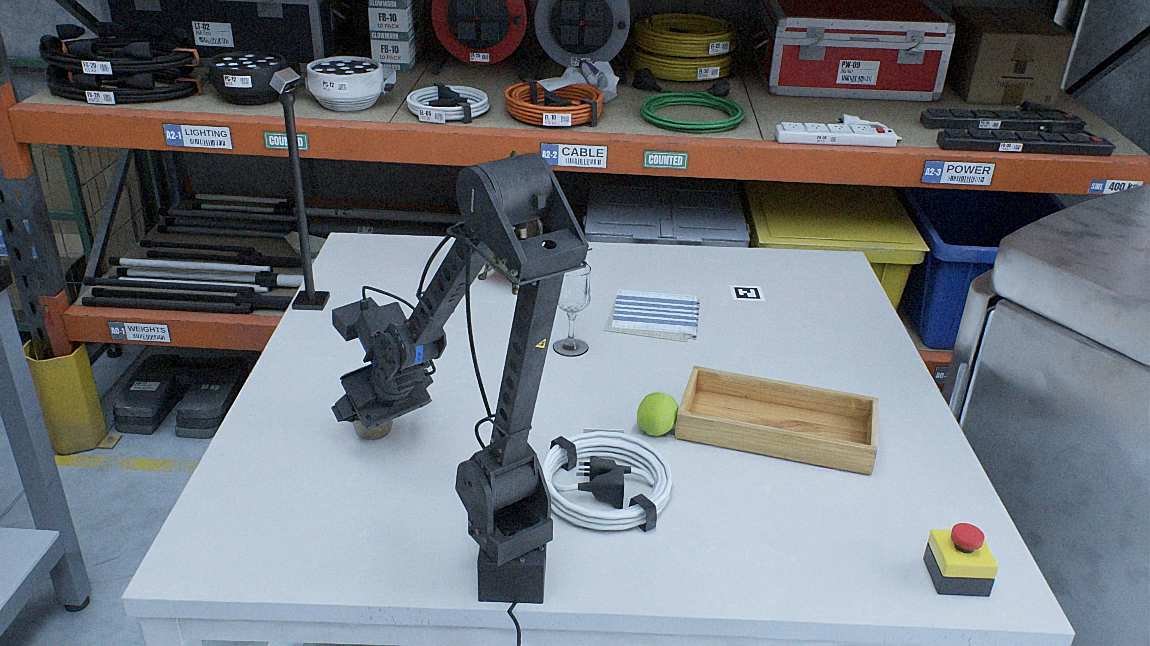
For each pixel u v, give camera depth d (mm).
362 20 3030
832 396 1624
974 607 1285
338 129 2244
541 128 2278
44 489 2020
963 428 1843
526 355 1075
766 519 1419
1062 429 1667
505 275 991
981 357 1789
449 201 3311
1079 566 1707
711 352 1820
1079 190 2224
